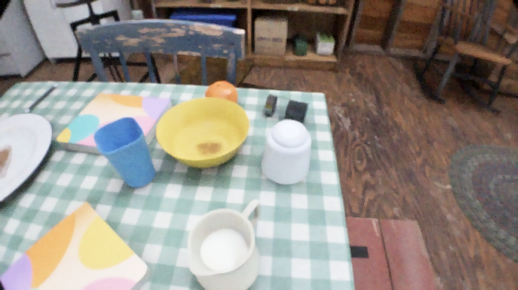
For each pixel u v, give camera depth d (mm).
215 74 1290
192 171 418
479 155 1474
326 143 469
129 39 589
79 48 1268
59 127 486
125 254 301
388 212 1205
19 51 1890
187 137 455
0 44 1720
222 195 387
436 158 1455
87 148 433
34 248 299
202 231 263
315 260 323
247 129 401
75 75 1337
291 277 308
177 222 355
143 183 387
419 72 2078
